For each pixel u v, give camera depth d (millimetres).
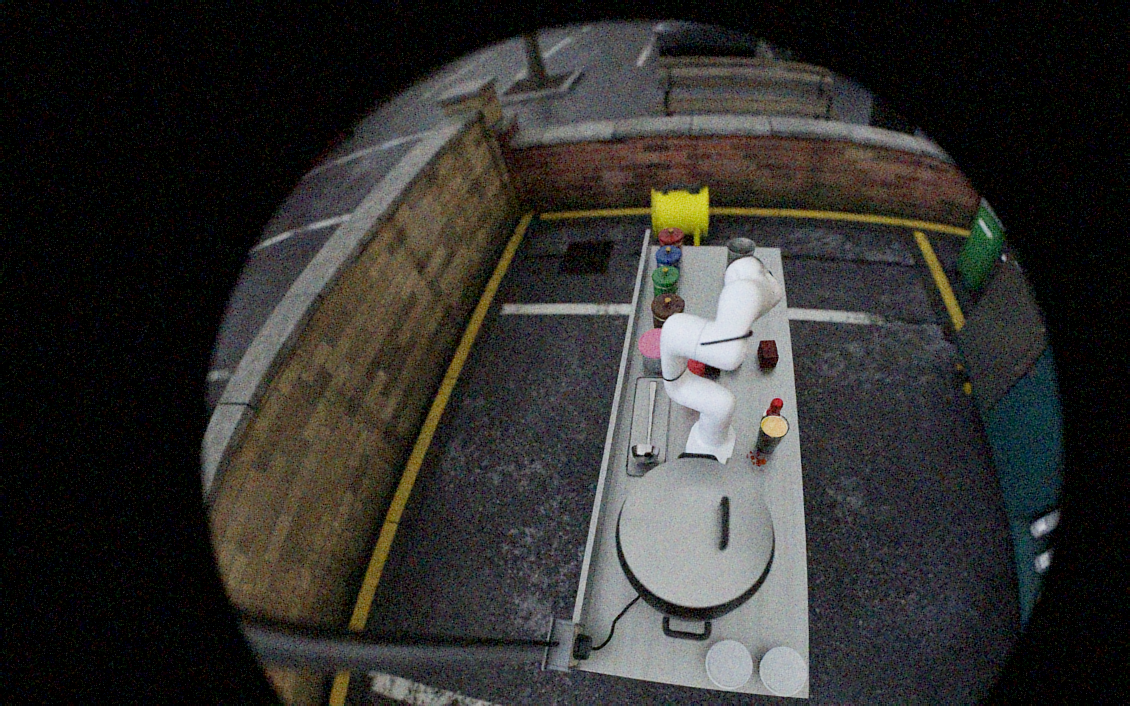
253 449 1317
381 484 2065
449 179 2340
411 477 2128
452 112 2464
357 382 1845
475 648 458
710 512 682
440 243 2361
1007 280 1523
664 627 699
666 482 731
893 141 2315
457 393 2408
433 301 2372
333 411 1713
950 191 2512
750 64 3078
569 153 2841
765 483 1044
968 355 1899
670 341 723
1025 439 1455
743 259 740
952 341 2223
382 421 2043
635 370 1277
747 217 2962
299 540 1553
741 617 894
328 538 1717
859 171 2608
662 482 733
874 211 2868
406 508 2047
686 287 1440
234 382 1328
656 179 2961
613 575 973
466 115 2412
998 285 1604
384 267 1926
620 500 1066
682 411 1181
